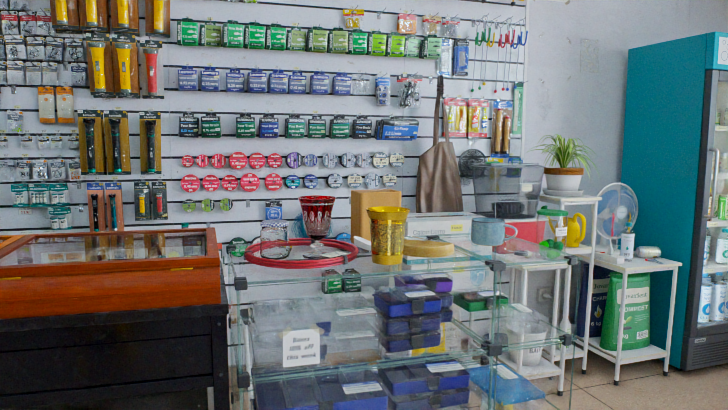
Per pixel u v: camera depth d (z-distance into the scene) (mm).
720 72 2650
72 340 913
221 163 2554
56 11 2170
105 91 2310
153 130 2395
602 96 3230
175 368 975
